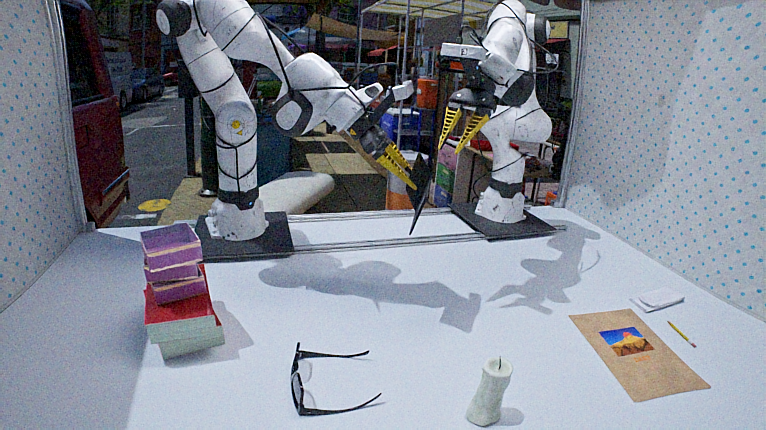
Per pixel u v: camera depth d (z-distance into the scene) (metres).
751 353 0.687
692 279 0.994
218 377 0.614
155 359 0.624
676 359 0.672
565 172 1.555
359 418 0.566
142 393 0.540
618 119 1.277
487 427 0.552
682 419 0.527
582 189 1.499
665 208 1.100
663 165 1.098
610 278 1.027
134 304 0.770
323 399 0.599
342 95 0.764
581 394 0.609
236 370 0.638
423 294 0.928
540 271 1.060
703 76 0.914
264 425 0.531
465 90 0.823
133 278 0.868
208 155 3.552
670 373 0.634
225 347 0.692
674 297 0.889
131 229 1.131
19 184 0.734
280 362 0.673
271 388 0.609
